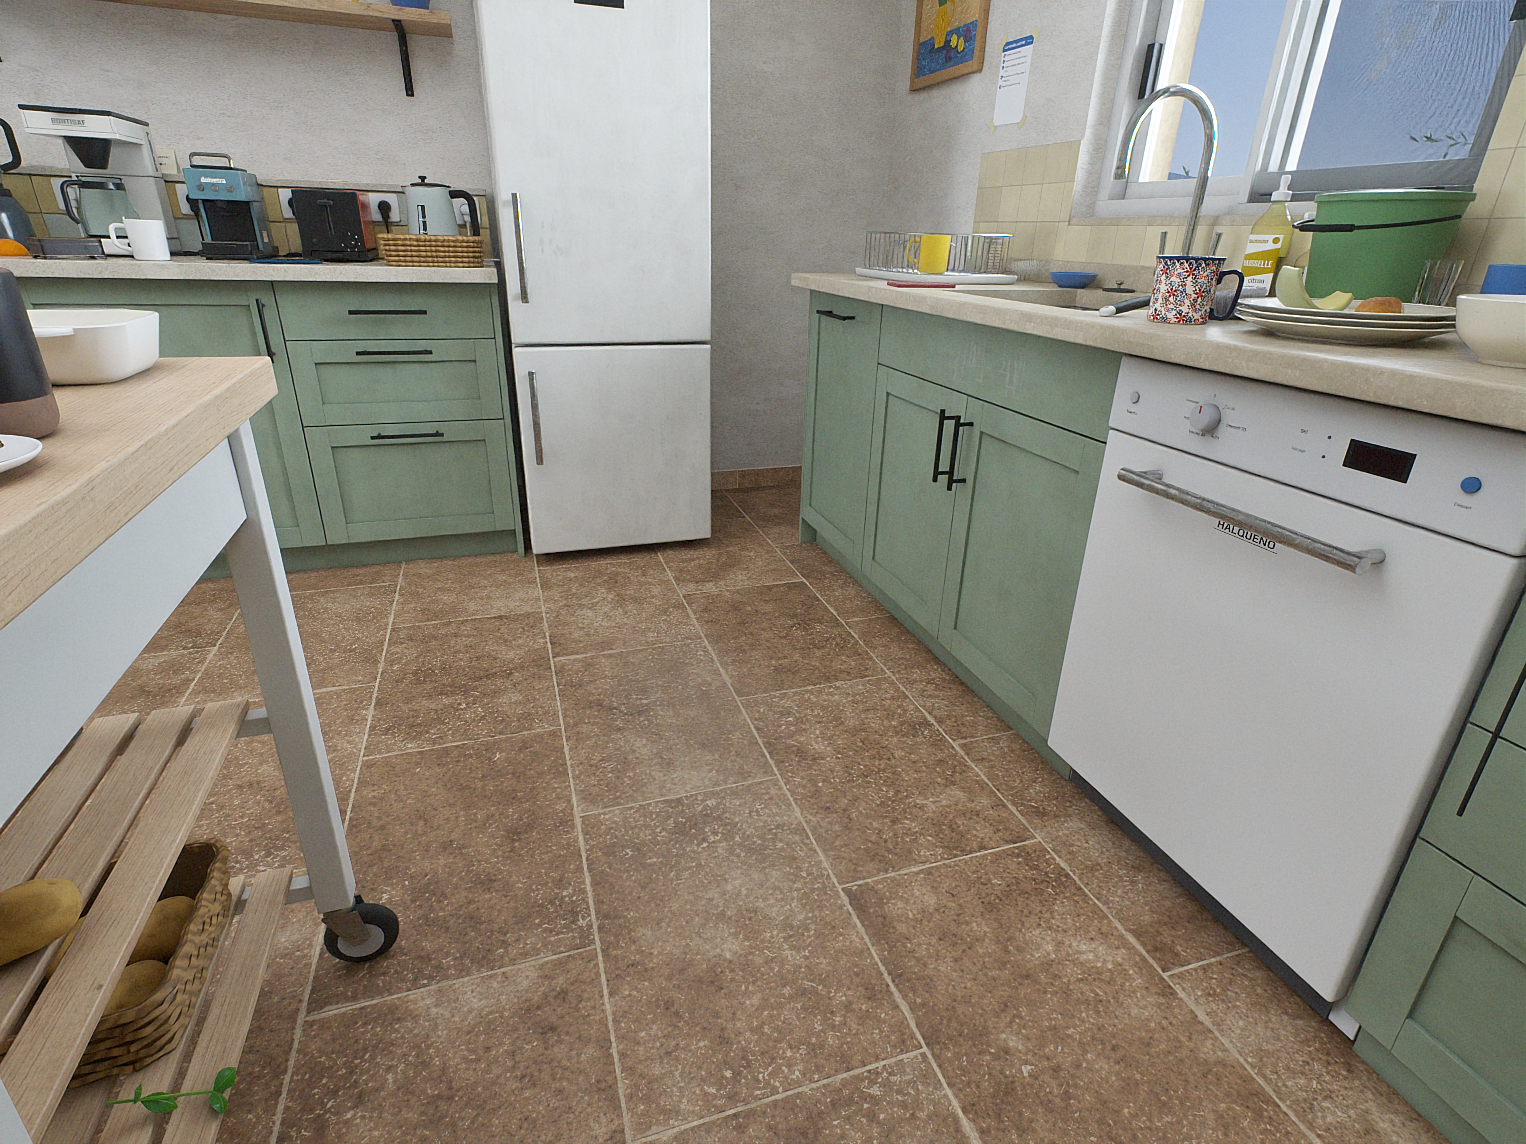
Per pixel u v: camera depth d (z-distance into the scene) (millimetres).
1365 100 1504
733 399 3288
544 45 2069
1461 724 894
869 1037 1108
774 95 2903
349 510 2443
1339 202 1289
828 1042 1100
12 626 473
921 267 2158
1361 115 1513
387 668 1982
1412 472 888
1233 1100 1045
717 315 3137
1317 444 986
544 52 2074
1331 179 1575
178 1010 887
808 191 3068
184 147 2445
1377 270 1278
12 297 544
